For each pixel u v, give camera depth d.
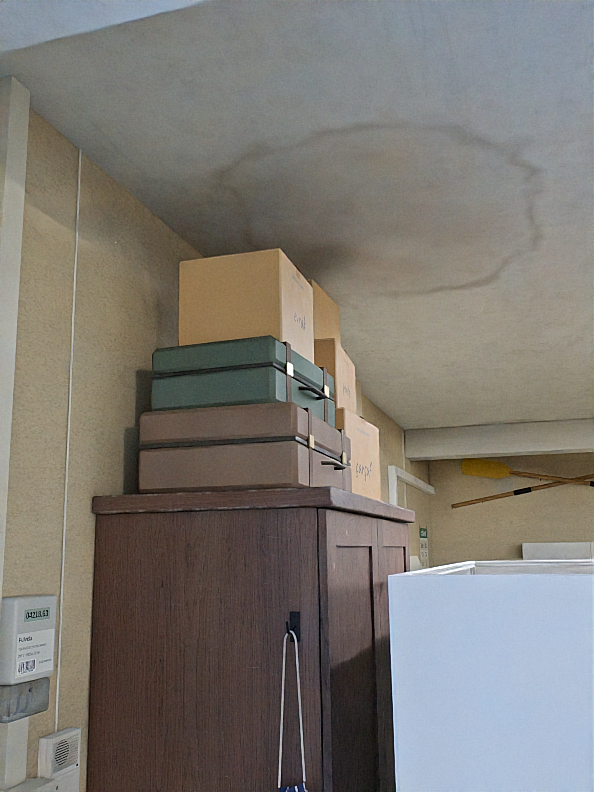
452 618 1.262
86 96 1.606
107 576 1.720
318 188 2.027
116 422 1.885
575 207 2.164
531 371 4.150
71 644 1.640
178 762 1.595
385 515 2.109
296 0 1.336
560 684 1.198
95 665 1.690
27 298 1.583
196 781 1.576
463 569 2.383
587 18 1.393
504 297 2.926
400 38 1.440
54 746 1.515
